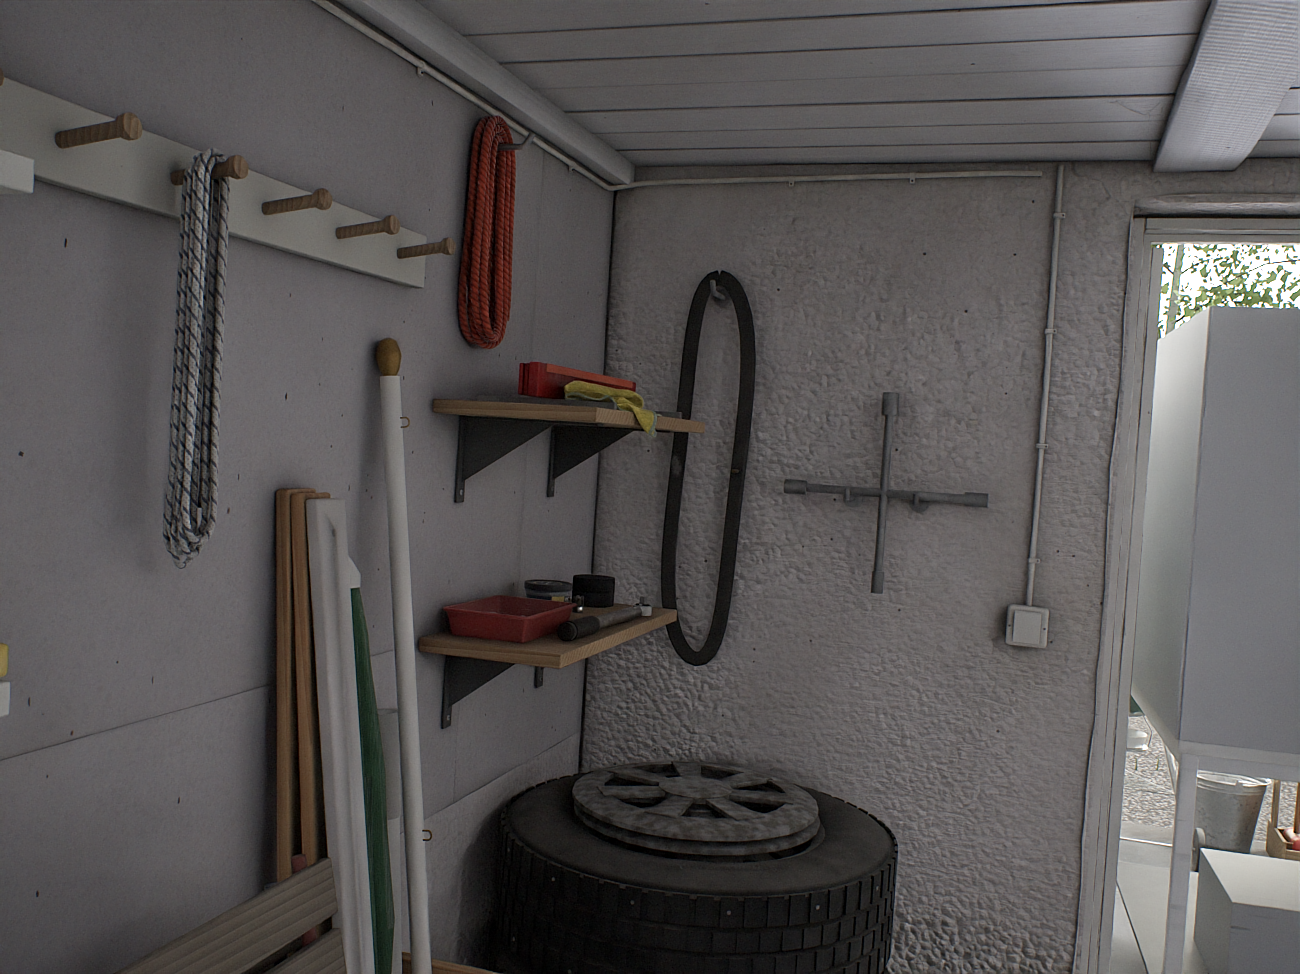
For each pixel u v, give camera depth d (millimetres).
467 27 1585
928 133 1956
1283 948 2575
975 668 2129
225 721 1302
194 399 1116
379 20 1449
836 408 2201
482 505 1866
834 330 2201
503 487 1934
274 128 1311
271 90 1301
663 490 2307
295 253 1350
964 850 2138
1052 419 2084
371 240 1476
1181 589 2422
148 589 1174
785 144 2085
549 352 2078
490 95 1742
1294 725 2309
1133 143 1936
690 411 2251
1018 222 2098
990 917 2125
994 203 2111
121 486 1129
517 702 2053
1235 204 2028
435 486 1718
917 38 1517
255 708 1351
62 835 1091
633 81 1772
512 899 1797
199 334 1116
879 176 2159
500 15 1532
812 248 2211
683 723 2298
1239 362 2325
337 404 1466
